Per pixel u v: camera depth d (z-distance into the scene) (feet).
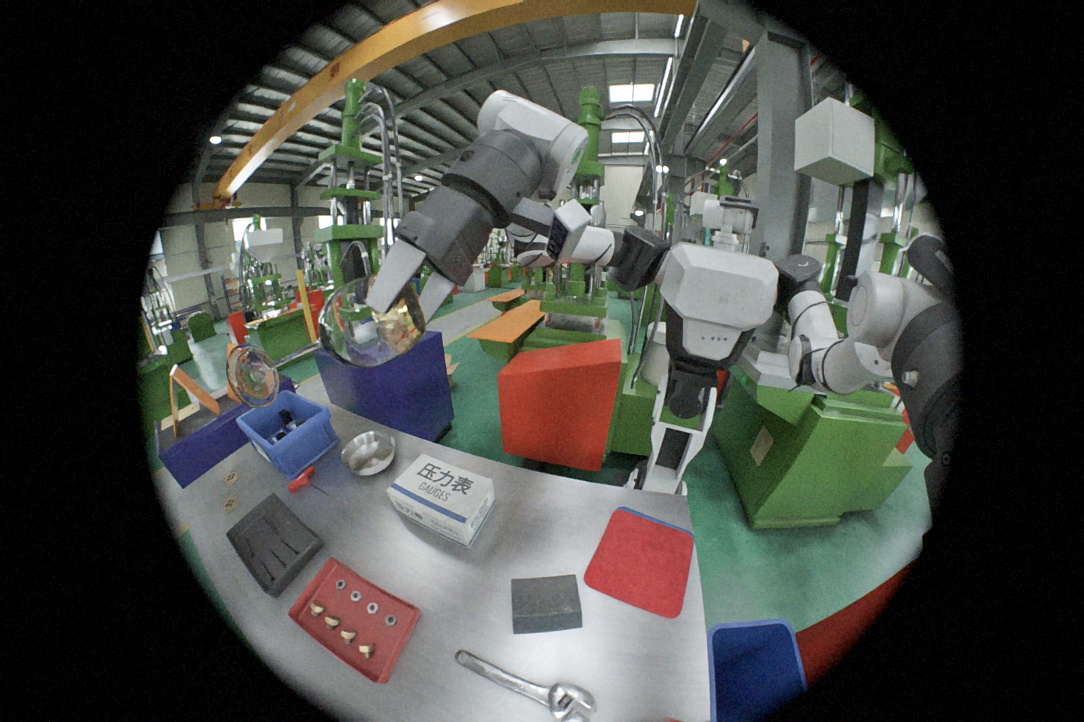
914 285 0.265
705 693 0.511
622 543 1.334
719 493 4.440
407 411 4.479
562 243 0.747
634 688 0.599
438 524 1.236
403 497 1.288
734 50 9.982
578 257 1.754
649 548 1.287
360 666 0.544
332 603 0.766
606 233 1.731
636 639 0.816
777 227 5.298
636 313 19.007
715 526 3.740
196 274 15.070
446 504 1.295
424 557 1.174
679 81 8.678
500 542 1.339
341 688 0.425
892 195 3.612
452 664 0.678
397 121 22.653
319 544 1.023
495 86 19.928
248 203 20.223
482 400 7.594
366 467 1.686
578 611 0.924
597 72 18.166
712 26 3.775
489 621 0.901
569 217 0.642
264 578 0.705
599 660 0.738
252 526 0.940
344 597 0.820
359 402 4.104
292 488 1.308
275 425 1.803
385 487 1.592
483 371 9.395
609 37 12.720
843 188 2.517
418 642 0.738
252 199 20.603
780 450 3.297
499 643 0.804
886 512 2.739
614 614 0.949
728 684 1.237
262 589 0.611
